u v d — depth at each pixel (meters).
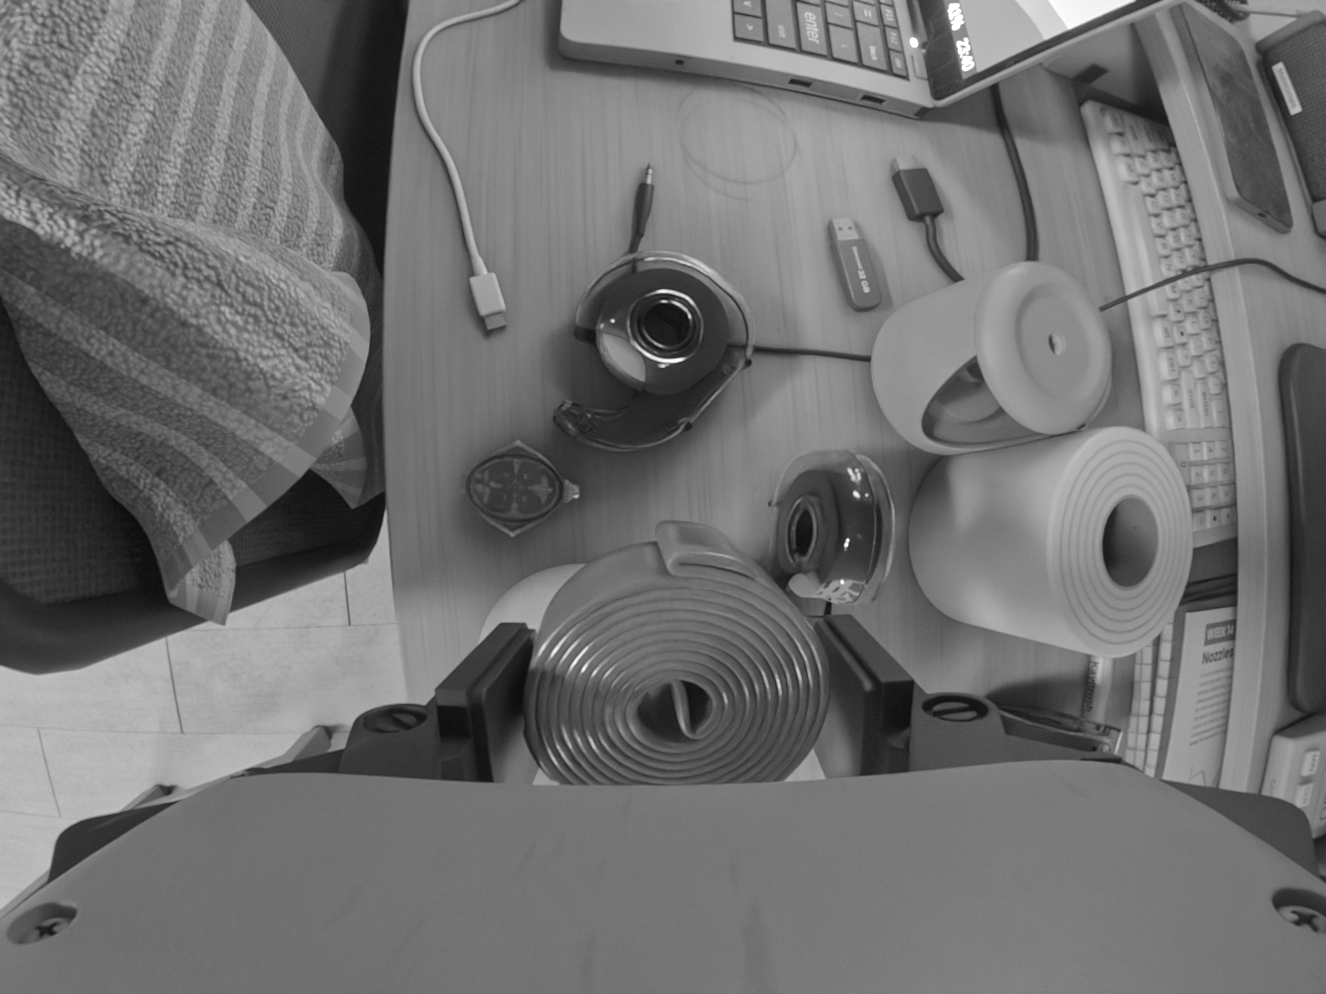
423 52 0.262
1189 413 0.351
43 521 0.125
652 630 0.099
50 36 0.086
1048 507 0.220
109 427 0.139
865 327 0.311
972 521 0.263
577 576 0.116
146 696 0.817
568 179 0.277
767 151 0.302
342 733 0.897
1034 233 0.337
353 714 0.903
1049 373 0.227
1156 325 0.350
